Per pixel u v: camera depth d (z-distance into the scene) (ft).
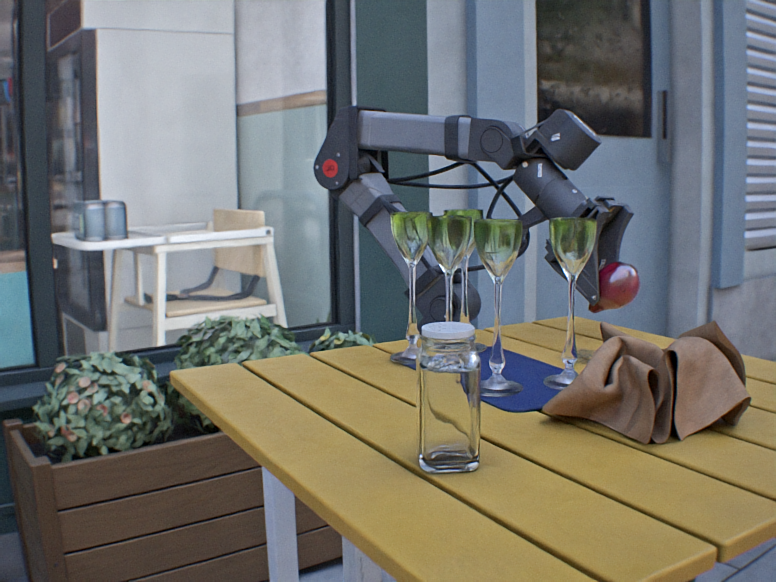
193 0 9.370
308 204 8.842
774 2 11.483
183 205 9.659
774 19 11.518
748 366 2.783
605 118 9.782
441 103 7.577
